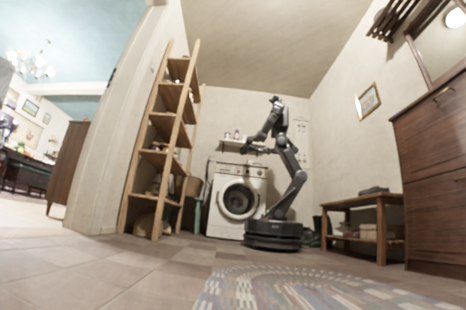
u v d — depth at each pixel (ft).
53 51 8.158
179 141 6.540
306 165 9.231
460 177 1.695
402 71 3.807
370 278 2.191
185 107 6.267
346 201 4.423
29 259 1.301
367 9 4.919
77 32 7.112
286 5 5.576
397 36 3.838
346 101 6.577
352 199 4.186
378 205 3.331
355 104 5.986
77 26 6.787
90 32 7.176
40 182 7.683
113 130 3.687
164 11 4.907
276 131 6.048
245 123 9.930
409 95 3.627
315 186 8.648
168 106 6.308
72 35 7.254
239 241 6.368
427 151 2.364
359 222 5.157
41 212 4.080
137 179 5.050
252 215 6.598
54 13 5.971
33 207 4.503
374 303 1.313
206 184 8.983
